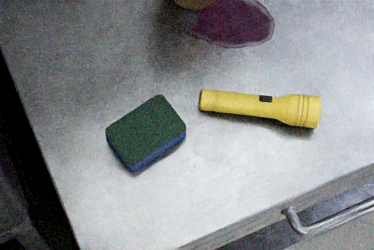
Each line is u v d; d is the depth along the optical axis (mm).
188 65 1001
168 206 922
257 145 959
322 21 1035
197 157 949
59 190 925
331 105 985
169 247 902
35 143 1880
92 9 1030
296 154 956
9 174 1142
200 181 937
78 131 957
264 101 944
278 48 1016
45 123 960
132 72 994
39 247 1409
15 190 1164
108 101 975
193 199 927
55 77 986
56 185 928
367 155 959
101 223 911
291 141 963
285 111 939
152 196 927
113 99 977
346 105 986
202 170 942
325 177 945
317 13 1040
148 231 909
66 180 931
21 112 1912
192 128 965
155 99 944
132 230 909
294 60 1010
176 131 928
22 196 1232
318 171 948
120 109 972
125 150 915
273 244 1597
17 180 1260
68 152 945
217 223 916
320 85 996
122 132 925
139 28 1020
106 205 920
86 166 939
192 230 911
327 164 952
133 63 999
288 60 1009
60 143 950
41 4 1030
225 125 968
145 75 992
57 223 1800
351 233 1817
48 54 1000
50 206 1816
